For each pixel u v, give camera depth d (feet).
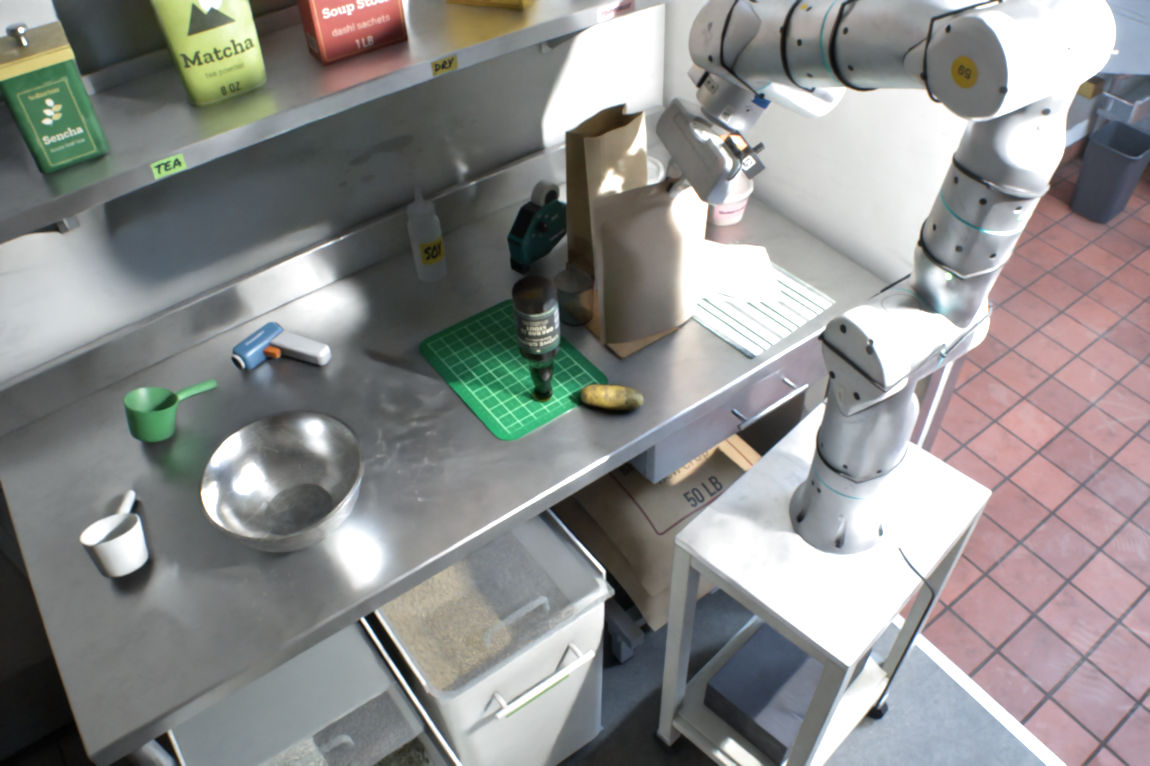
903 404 3.584
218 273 5.105
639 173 5.231
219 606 3.942
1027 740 6.282
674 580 4.683
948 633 6.947
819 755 5.599
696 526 4.452
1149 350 9.157
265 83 3.972
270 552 4.145
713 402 4.818
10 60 3.165
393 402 4.809
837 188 5.446
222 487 4.199
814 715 4.374
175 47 3.645
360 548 4.152
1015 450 8.247
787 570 4.252
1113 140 10.757
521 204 6.089
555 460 4.493
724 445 6.425
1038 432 8.394
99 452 4.618
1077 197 10.847
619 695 6.706
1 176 3.533
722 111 4.047
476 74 5.380
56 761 6.367
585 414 4.705
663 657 6.917
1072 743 6.245
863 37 2.844
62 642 3.815
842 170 5.337
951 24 2.497
